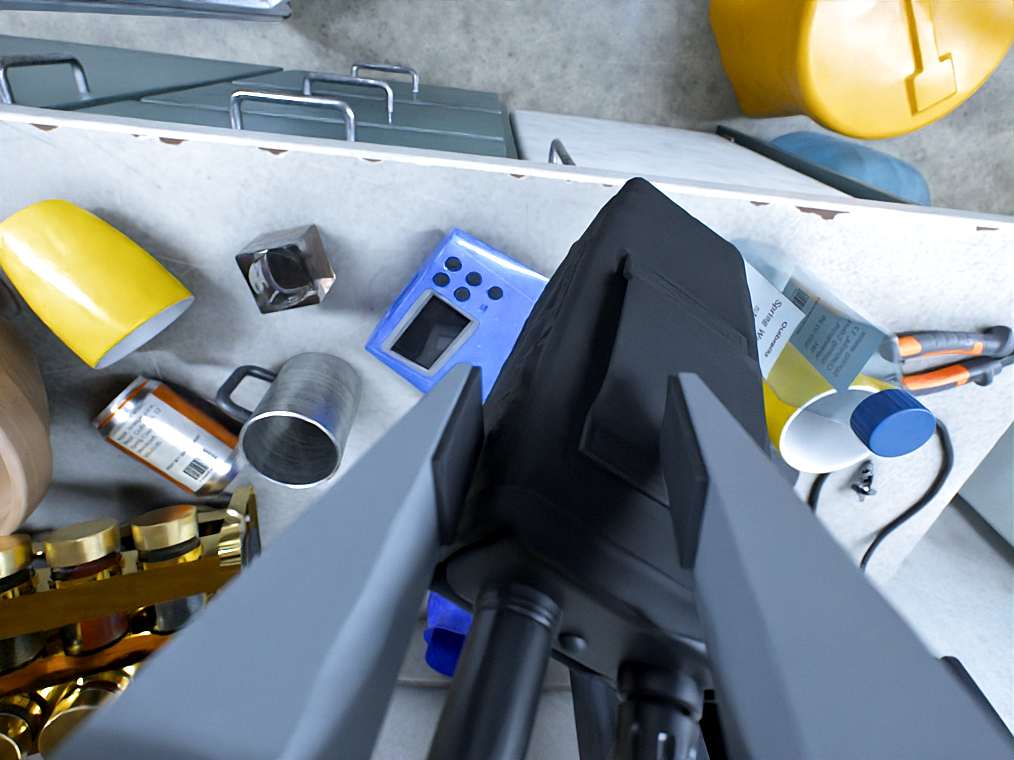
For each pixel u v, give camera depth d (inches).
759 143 41.38
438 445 3.31
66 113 15.60
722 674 2.55
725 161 34.93
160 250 17.04
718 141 43.38
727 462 3.01
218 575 17.41
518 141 33.50
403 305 16.57
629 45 45.50
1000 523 37.38
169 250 17.05
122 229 16.65
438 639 23.01
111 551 16.73
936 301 18.59
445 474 3.27
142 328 17.60
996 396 20.91
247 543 19.89
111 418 17.58
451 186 16.17
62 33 44.21
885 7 31.20
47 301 14.31
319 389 17.35
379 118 25.77
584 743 19.10
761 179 30.80
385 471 3.01
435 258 15.84
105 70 29.85
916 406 10.60
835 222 16.99
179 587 17.01
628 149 34.55
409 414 3.58
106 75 28.26
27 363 17.03
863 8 31.21
